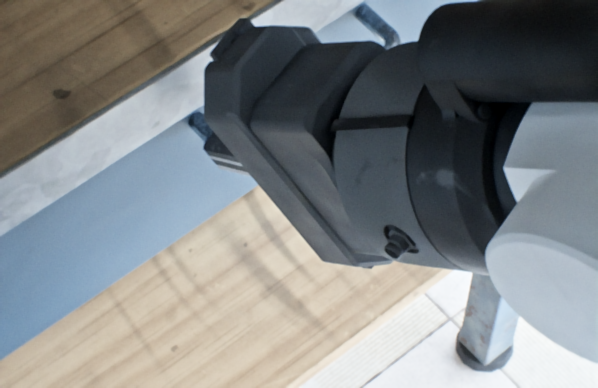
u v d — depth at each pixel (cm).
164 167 73.3
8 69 64.9
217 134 60.3
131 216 74.3
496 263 45.6
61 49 65.5
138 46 65.6
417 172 50.5
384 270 126.4
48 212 68.9
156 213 75.9
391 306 124.4
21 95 64.1
